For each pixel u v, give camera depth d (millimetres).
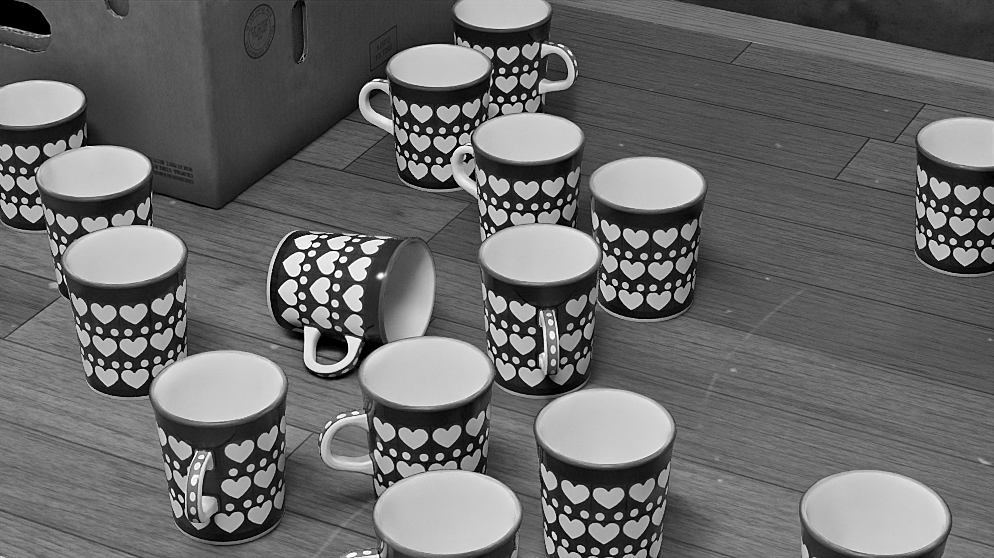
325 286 1566
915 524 1303
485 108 1792
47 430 1519
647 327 1627
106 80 1775
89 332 1526
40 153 1715
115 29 1746
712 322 1632
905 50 2035
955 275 1685
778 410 1533
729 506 1438
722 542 1405
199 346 1610
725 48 2042
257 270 1702
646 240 1593
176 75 1737
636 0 2138
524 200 1662
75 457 1491
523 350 1526
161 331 1528
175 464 1384
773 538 1409
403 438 1382
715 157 1857
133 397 1547
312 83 1860
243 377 1428
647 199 1661
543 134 1717
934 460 1480
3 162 1723
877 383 1561
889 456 1485
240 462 1374
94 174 1679
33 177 1725
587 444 1395
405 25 1974
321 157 1862
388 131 1832
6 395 1556
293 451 1495
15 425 1524
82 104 1733
